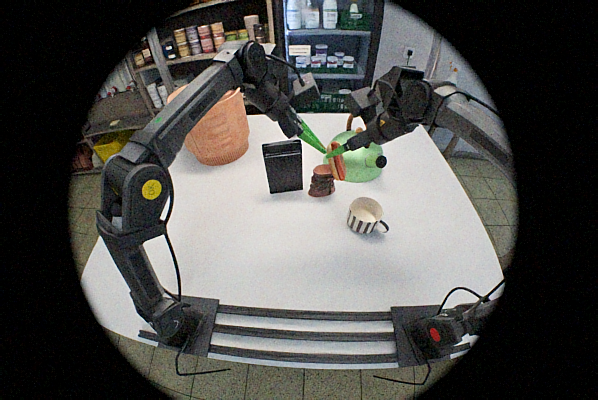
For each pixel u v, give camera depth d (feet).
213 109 2.217
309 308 1.645
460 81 4.590
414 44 4.153
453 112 0.761
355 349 1.430
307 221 2.199
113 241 0.717
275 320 1.596
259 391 2.951
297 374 3.106
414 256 1.878
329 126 3.419
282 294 1.727
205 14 3.890
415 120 1.043
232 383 3.028
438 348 1.028
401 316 1.480
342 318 1.523
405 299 1.636
